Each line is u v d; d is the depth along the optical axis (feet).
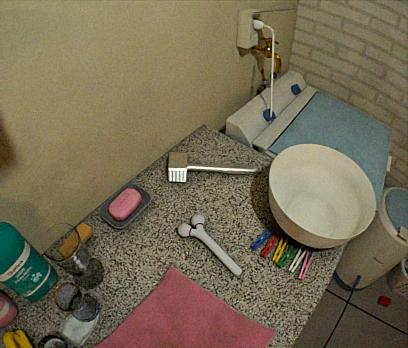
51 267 1.550
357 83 3.453
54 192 1.626
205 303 1.525
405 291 3.706
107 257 1.753
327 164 2.064
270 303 1.521
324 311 3.795
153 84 1.931
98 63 1.439
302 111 3.036
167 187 2.211
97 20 1.256
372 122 2.974
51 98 1.294
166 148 2.497
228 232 1.915
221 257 1.701
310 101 3.218
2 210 1.294
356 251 3.525
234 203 2.098
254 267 1.713
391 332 3.166
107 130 1.789
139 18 1.482
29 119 1.232
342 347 3.224
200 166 2.251
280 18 3.055
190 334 1.380
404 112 3.070
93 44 1.333
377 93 3.282
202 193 2.169
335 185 2.053
